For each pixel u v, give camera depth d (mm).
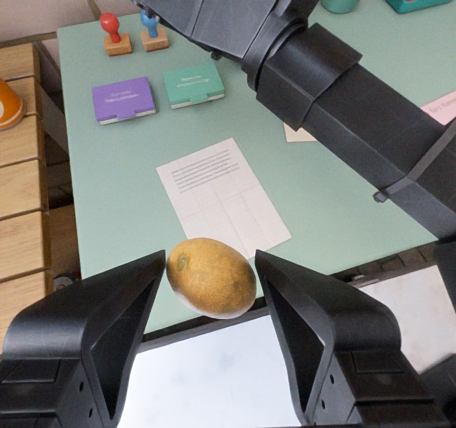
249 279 131
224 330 391
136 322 106
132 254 332
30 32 493
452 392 357
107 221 348
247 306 131
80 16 494
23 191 384
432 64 457
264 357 378
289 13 132
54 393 57
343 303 76
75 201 359
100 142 393
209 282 116
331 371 69
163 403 357
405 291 413
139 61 454
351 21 496
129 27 485
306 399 92
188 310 309
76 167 377
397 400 58
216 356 378
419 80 443
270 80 139
